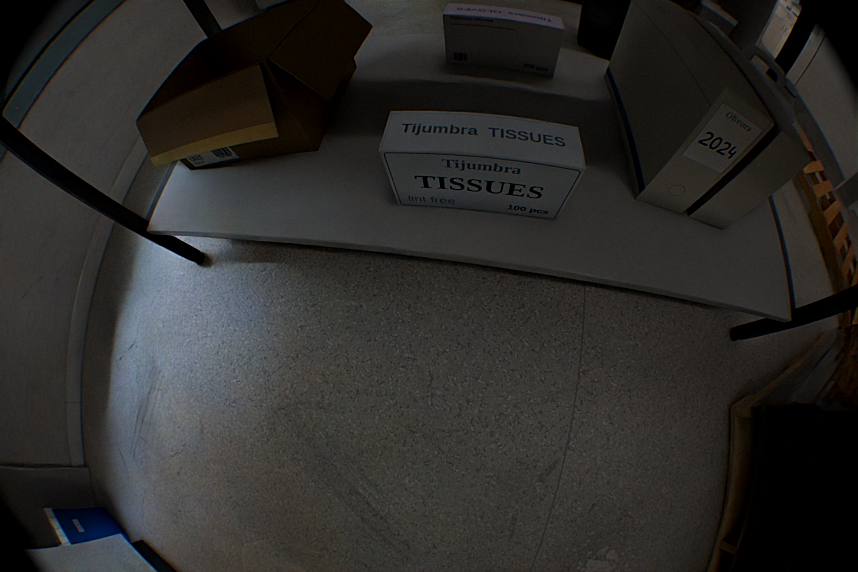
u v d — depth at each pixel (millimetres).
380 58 511
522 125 282
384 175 421
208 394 595
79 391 645
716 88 147
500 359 557
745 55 168
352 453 537
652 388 502
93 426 605
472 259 383
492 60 456
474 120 288
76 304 662
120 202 851
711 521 366
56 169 187
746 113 140
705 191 286
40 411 370
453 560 456
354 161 435
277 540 489
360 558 471
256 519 506
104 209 343
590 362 535
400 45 521
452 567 451
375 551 474
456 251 380
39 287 438
